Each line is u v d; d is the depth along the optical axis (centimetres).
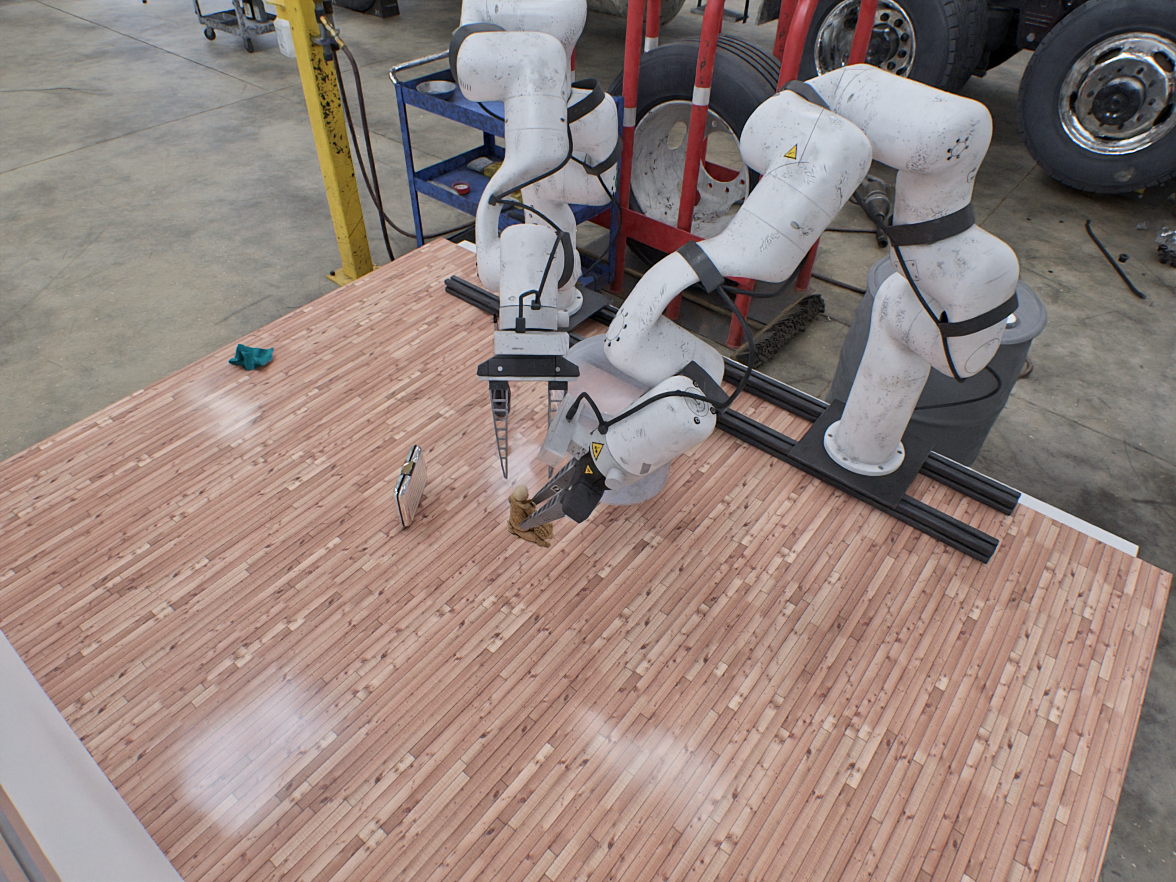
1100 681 91.7
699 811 79.8
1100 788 81.8
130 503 110.7
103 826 56.5
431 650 93.7
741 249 73.0
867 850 76.9
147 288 323.9
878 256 356.5
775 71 265.8
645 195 322.3
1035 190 419.2
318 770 82.2
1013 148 466.3
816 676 91.9
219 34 626.5
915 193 82.0
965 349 89.2
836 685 91.0
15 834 17.2
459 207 279.2
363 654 93.0
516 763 83.3
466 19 94.7
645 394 76.6
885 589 101.8
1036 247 367.9
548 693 89.7
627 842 77.3
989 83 565.8
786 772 83.0
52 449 118.9
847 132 69.1
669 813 79.6
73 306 312.7
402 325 146.4
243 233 362.0
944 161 73.0
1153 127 364.3
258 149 439.8
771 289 330.6
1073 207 404.1
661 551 106.1
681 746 85.1
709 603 99.7
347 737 85.1
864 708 88.8
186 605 97.7
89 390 271.5
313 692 89.1
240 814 78.4
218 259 343.1
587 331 146.0
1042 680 91.8
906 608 99.6
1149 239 378.6
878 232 362.7
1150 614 99.2
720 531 109.0
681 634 96.1
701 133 258.5
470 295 150.5
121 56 579.5
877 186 388.9
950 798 81.0
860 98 76.2
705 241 75.5
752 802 80.5
